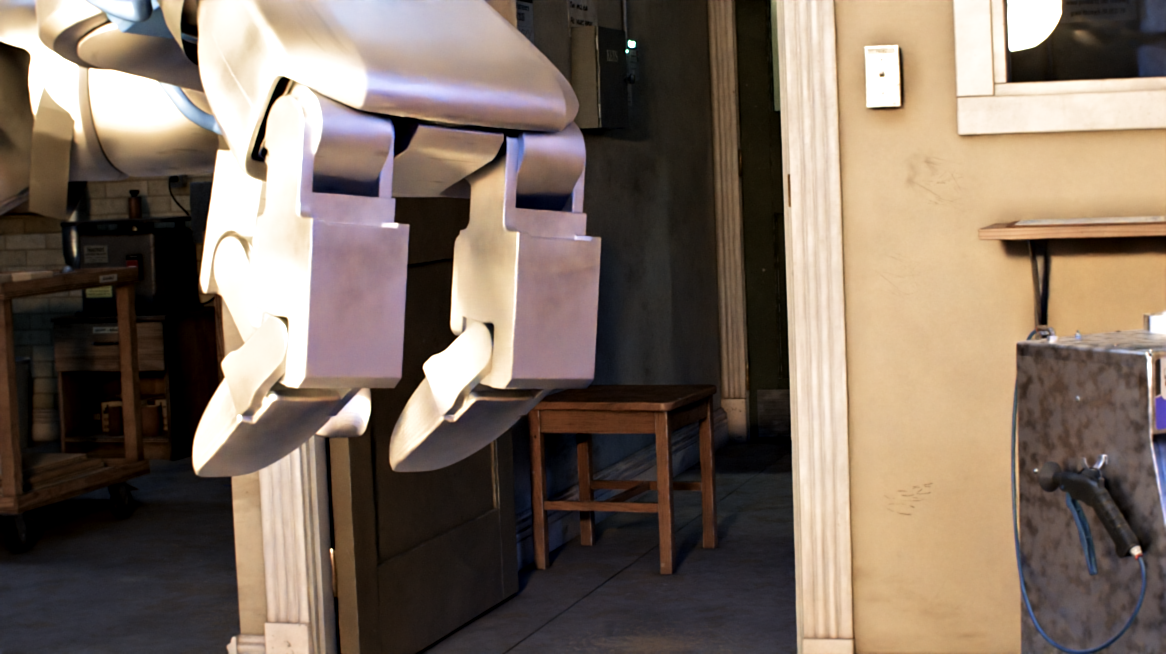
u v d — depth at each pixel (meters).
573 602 5.140
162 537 6.285
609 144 6.555
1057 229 3.471
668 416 5.426
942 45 3.769
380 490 4.457
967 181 3.775
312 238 0.440
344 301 0.446
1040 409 2.467
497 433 0.515
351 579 4.296
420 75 0.458
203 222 7.974
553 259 0.486
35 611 5.223
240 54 0.460
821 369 3.864
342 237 0.445
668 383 7.194
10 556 6.026
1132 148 3.686
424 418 0.504
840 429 3.858
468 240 0.491
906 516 3.853
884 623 3.880
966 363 3.800
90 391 8.352
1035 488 2.484
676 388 5.721
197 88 0.602
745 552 5.710
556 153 0.489
